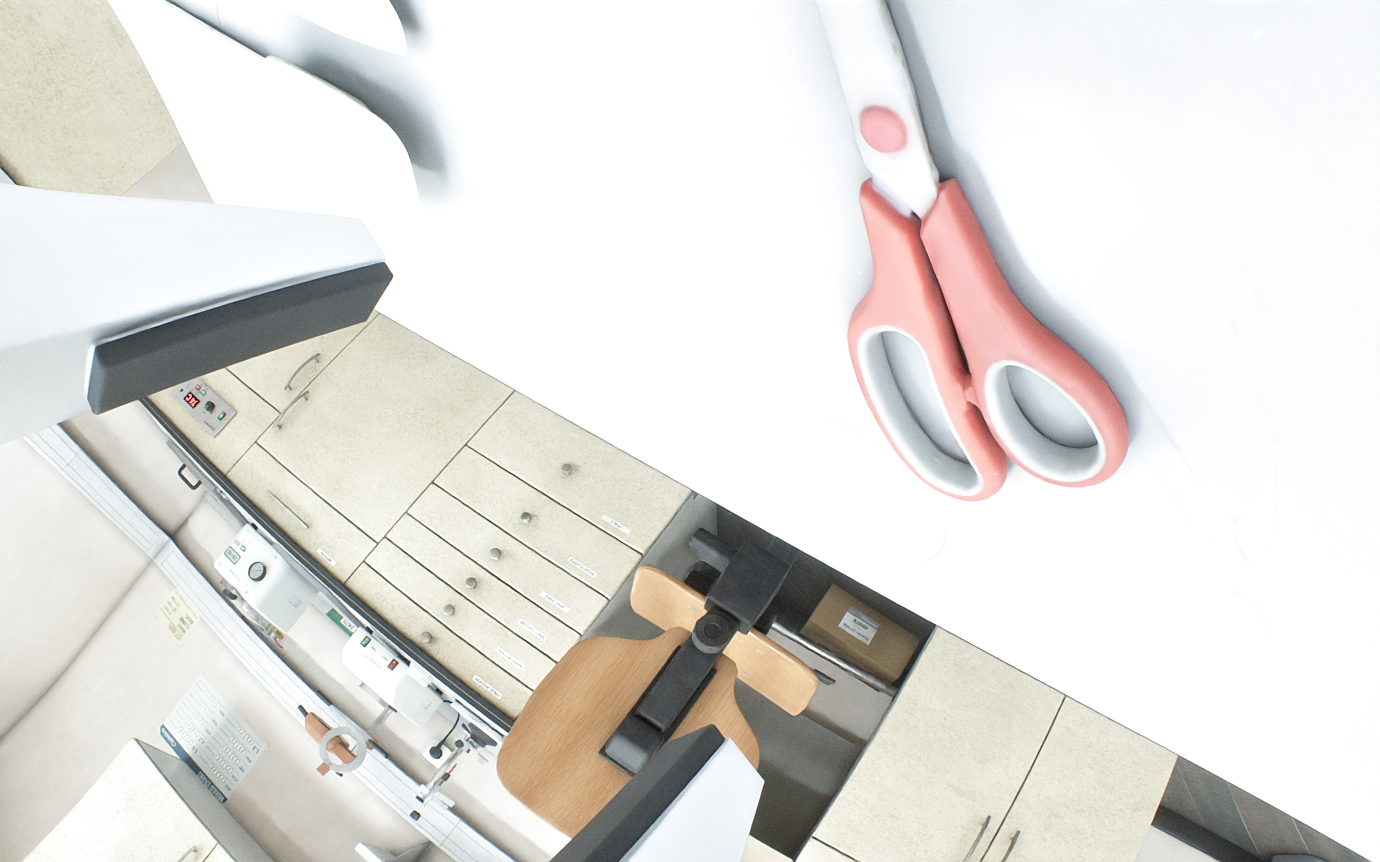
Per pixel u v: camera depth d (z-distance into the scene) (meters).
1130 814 1.556
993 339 0.184
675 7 0.178
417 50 0.246
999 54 0.139
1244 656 0.215
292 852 2.199
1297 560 0.175
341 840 2.229
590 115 0.226
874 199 0.178
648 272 0.269
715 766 0.065
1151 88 0.122
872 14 0.142
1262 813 1.748
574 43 0.206
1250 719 0.235
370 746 2.193
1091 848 1.528
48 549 2.321
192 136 0.433
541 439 2.241
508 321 0.357
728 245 0.236
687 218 0.237
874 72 0.152
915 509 0.278
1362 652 0.180
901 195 0.173
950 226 0.167
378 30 0.232
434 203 0.318
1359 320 0.123
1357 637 0.177
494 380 2.364
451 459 2.227
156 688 2.515
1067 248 0.164
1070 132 0.142
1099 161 0.143
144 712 2.461
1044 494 0.229
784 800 2.205
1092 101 0.134
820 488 0.306
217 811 2.170
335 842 2.225
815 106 0.179
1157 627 0.237
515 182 0.274
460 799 2.310
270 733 2.430
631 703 1.270
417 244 0.355
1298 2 0.097
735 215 0.224
